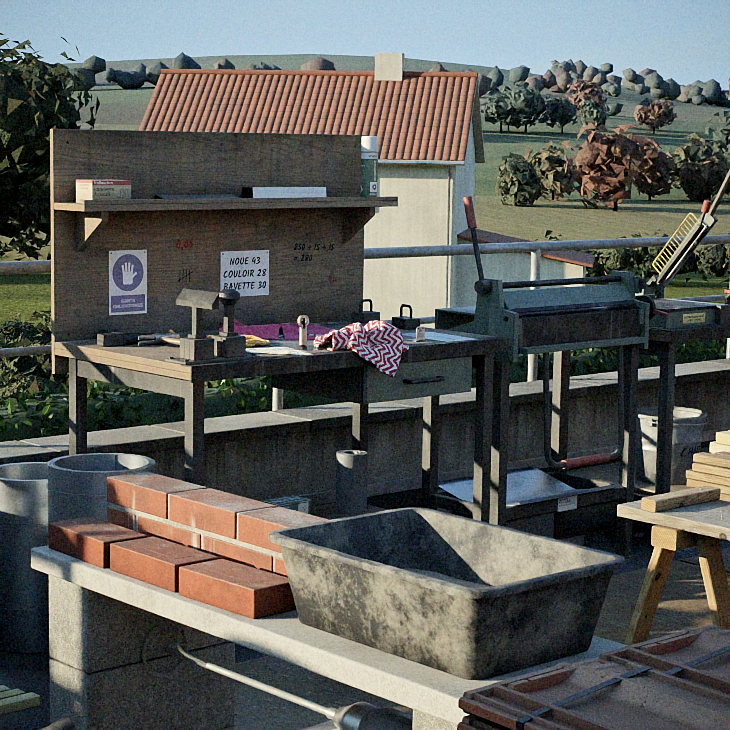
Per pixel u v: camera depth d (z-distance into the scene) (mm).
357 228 5932
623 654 2364
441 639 2783
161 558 3304
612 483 6264
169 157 5474
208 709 3754
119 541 3455
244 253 5711
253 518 3329
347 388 5262
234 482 5891
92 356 5115
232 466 5878
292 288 5866
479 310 5768
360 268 6060
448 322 6023
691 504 4011
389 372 5174
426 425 5994
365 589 2901
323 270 5948
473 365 5610
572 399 7002
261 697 4582
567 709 2136
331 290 5982
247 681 3434
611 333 6006
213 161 5590
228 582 3138
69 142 5227
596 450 7122
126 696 3605
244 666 4849
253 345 5212
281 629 3035
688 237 6506
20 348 5571
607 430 7169
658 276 6653
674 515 3898
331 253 5964
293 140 5799
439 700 2705
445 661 2790
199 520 3461
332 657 2894
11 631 4974
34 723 4371
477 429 5611
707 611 5504
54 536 3580
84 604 3521
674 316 6245
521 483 6277
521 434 6822
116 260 5382
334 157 5926
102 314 5372
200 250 5594
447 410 6513
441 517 3239
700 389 7556
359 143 5994
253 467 5939
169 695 3679
